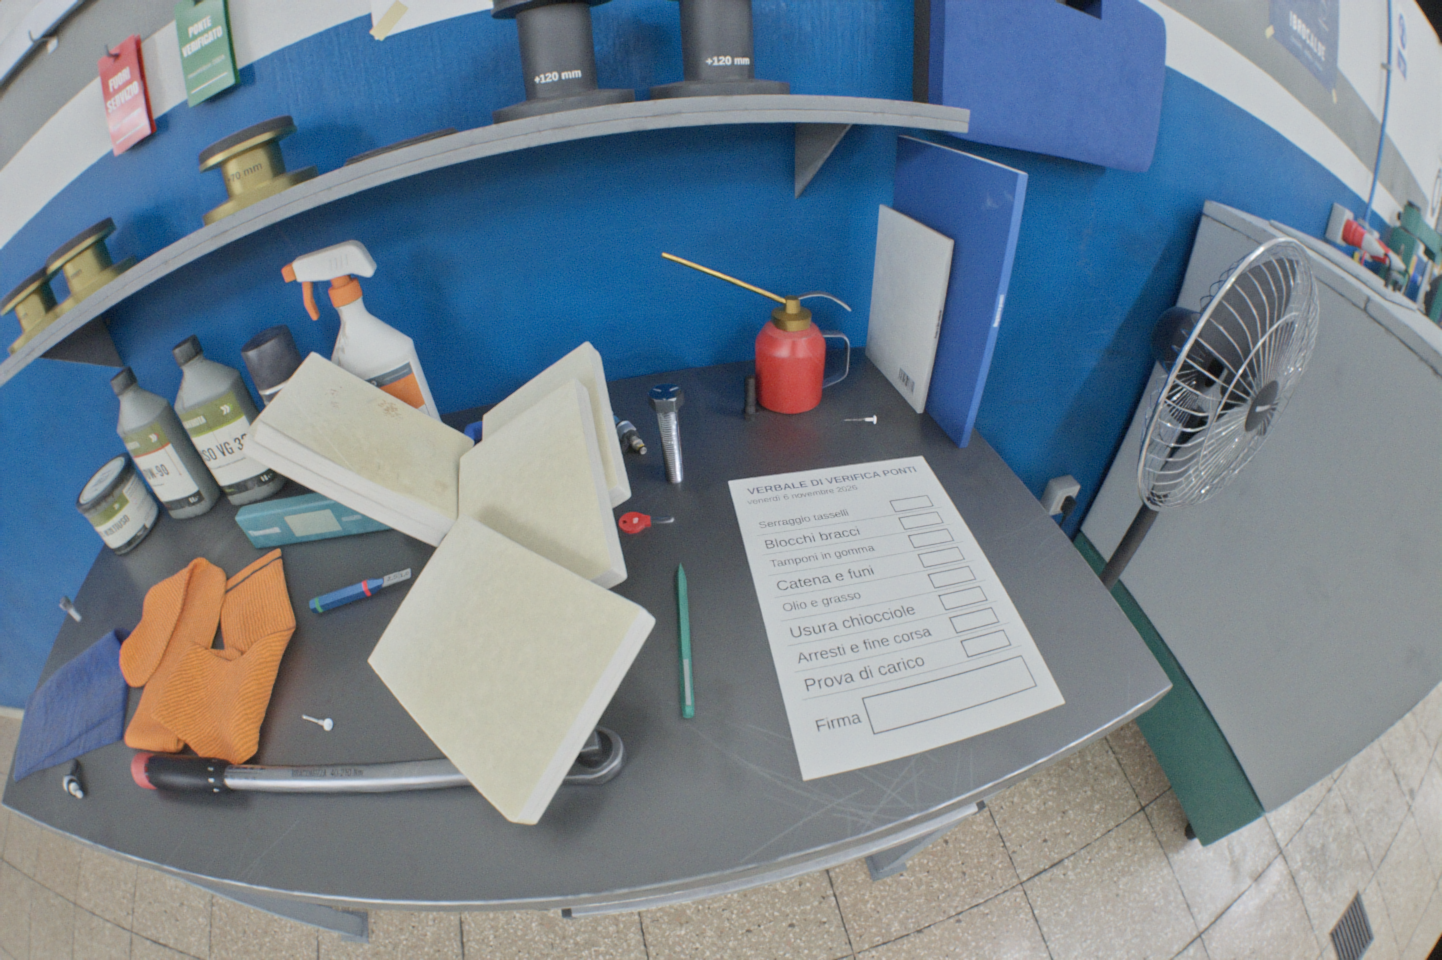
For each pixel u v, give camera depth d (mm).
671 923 881
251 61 329
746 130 540
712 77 404
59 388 440
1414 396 306
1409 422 323
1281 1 336
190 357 429
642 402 657
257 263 485
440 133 382
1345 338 425
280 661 387
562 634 320
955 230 477
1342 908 419
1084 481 1136
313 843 271
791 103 388
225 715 321
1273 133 559
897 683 367
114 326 440
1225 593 759
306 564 477
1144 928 682
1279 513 619
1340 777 708
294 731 338
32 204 262
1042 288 755
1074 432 1007
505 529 426
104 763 268
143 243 398
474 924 855
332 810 293
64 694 299
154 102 297
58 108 211
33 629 687
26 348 274
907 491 517
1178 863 767
